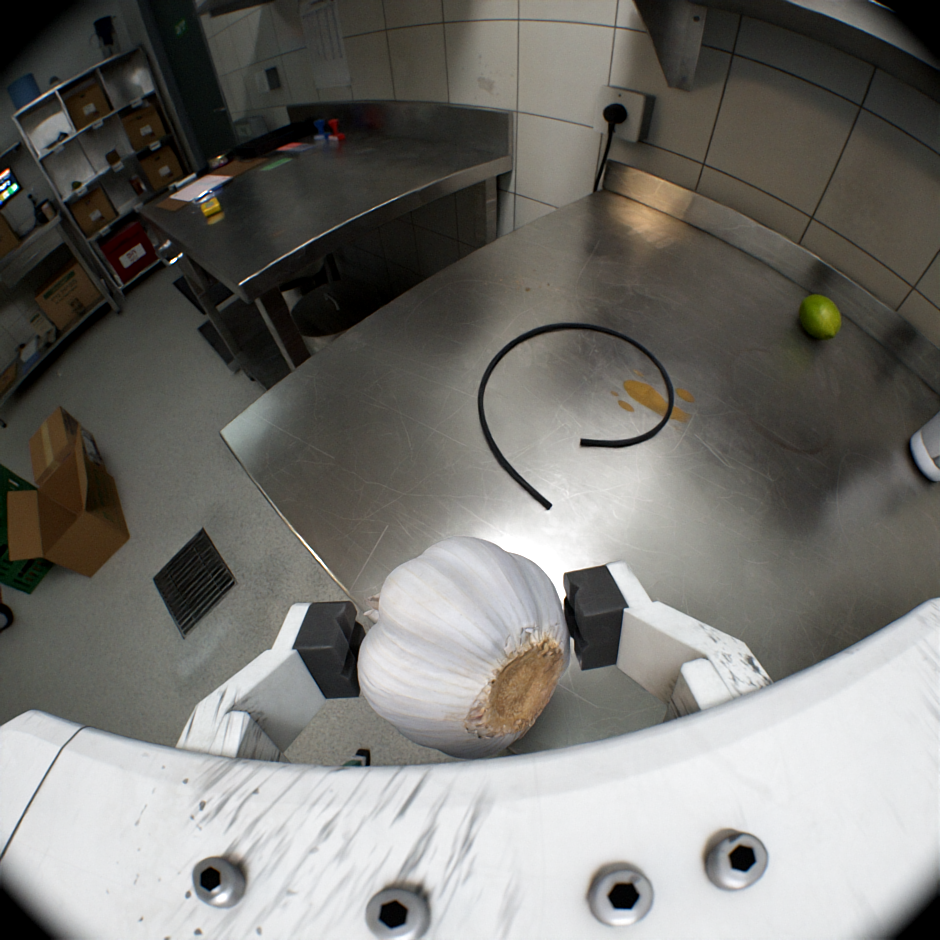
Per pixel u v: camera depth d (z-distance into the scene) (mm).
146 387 1663
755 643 238
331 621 79
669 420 336
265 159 838
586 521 293
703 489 302
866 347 398
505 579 75
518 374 366
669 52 325
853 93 221
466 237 996
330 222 553
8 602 1078
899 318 355
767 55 265
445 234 1040
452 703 64
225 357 1593
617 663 78
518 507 301
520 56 498
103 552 1170
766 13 186
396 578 76
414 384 364
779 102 309
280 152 867
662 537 284
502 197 814
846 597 245
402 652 69
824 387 357
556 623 78
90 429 1558
